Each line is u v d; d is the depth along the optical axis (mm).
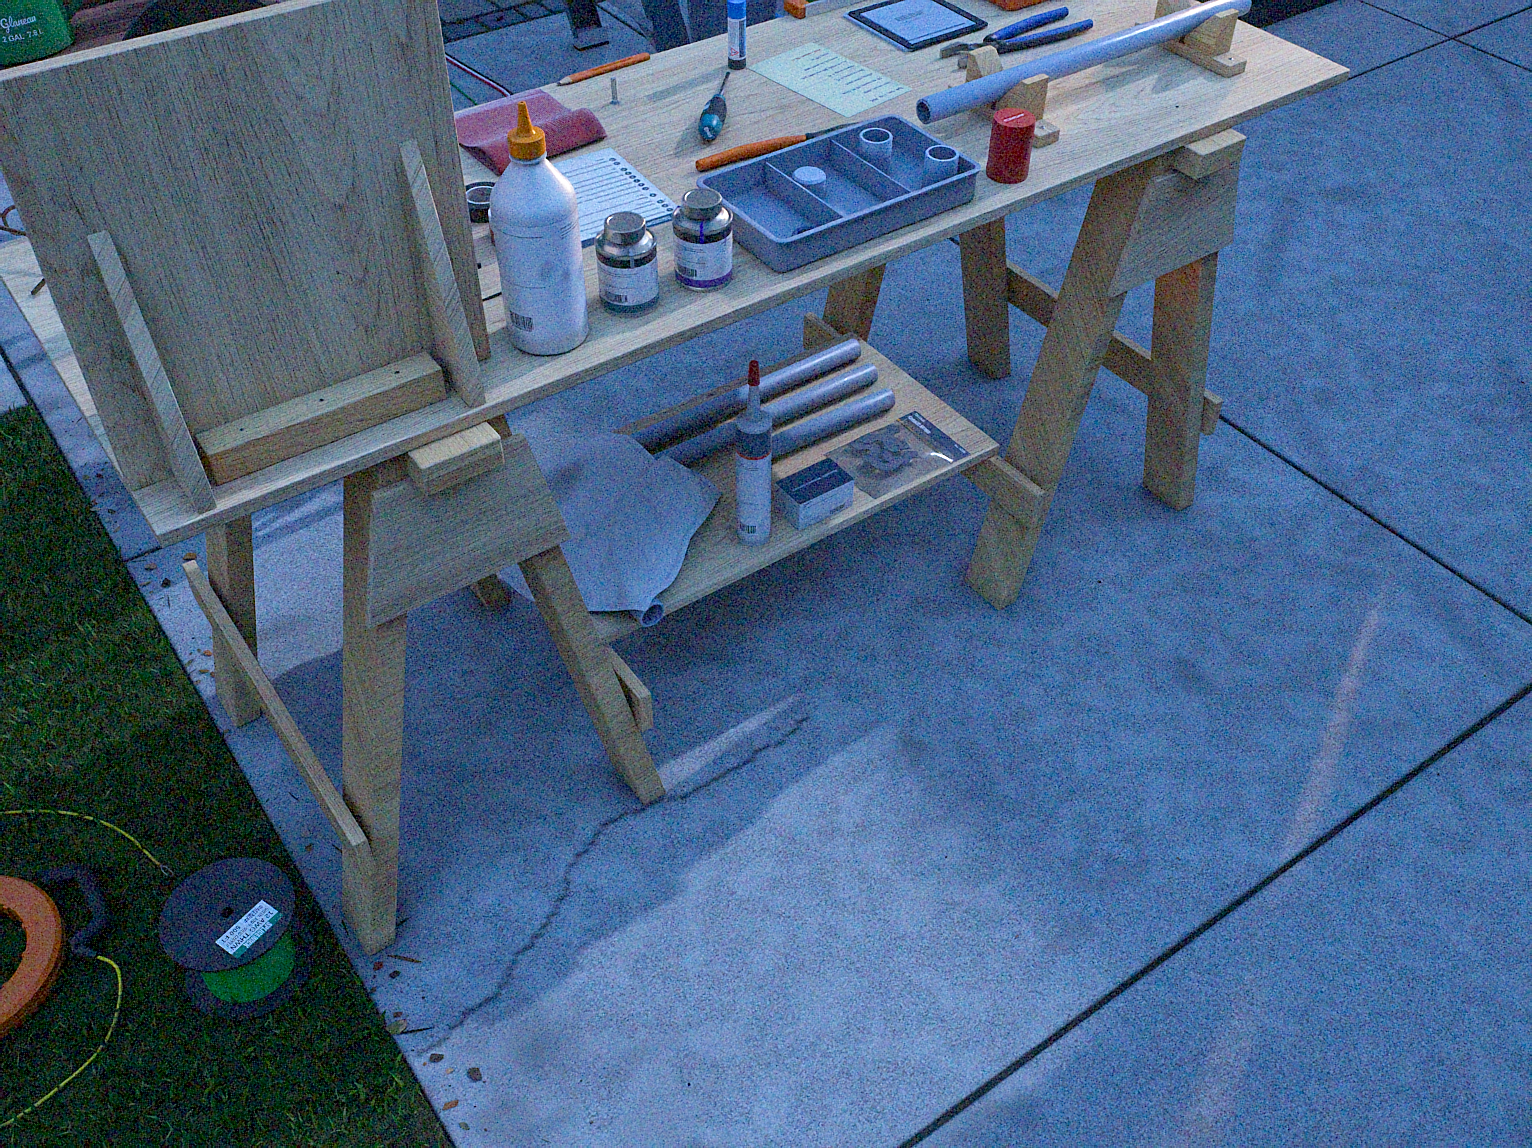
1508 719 2210
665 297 1594
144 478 1348
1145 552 2475
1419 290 3075
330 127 1256
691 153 1832
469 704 2214
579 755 2144
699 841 2035
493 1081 1775
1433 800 2097
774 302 1608
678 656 2291
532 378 1484
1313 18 4085
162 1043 1791
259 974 1817
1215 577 2432
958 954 1908
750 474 1985
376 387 1407
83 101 1123
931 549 2476
